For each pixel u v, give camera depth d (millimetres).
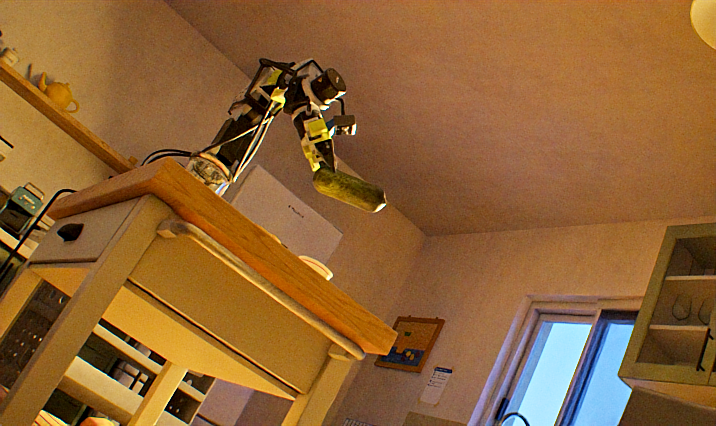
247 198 3437
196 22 3965
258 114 1575
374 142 4234
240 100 1563
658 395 706
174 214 1080
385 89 3718
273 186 3536
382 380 4305
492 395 3717
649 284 2934
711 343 2548
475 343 3964
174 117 3905
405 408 3997
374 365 4458
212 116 4056
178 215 1085
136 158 3743
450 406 3767
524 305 3948
